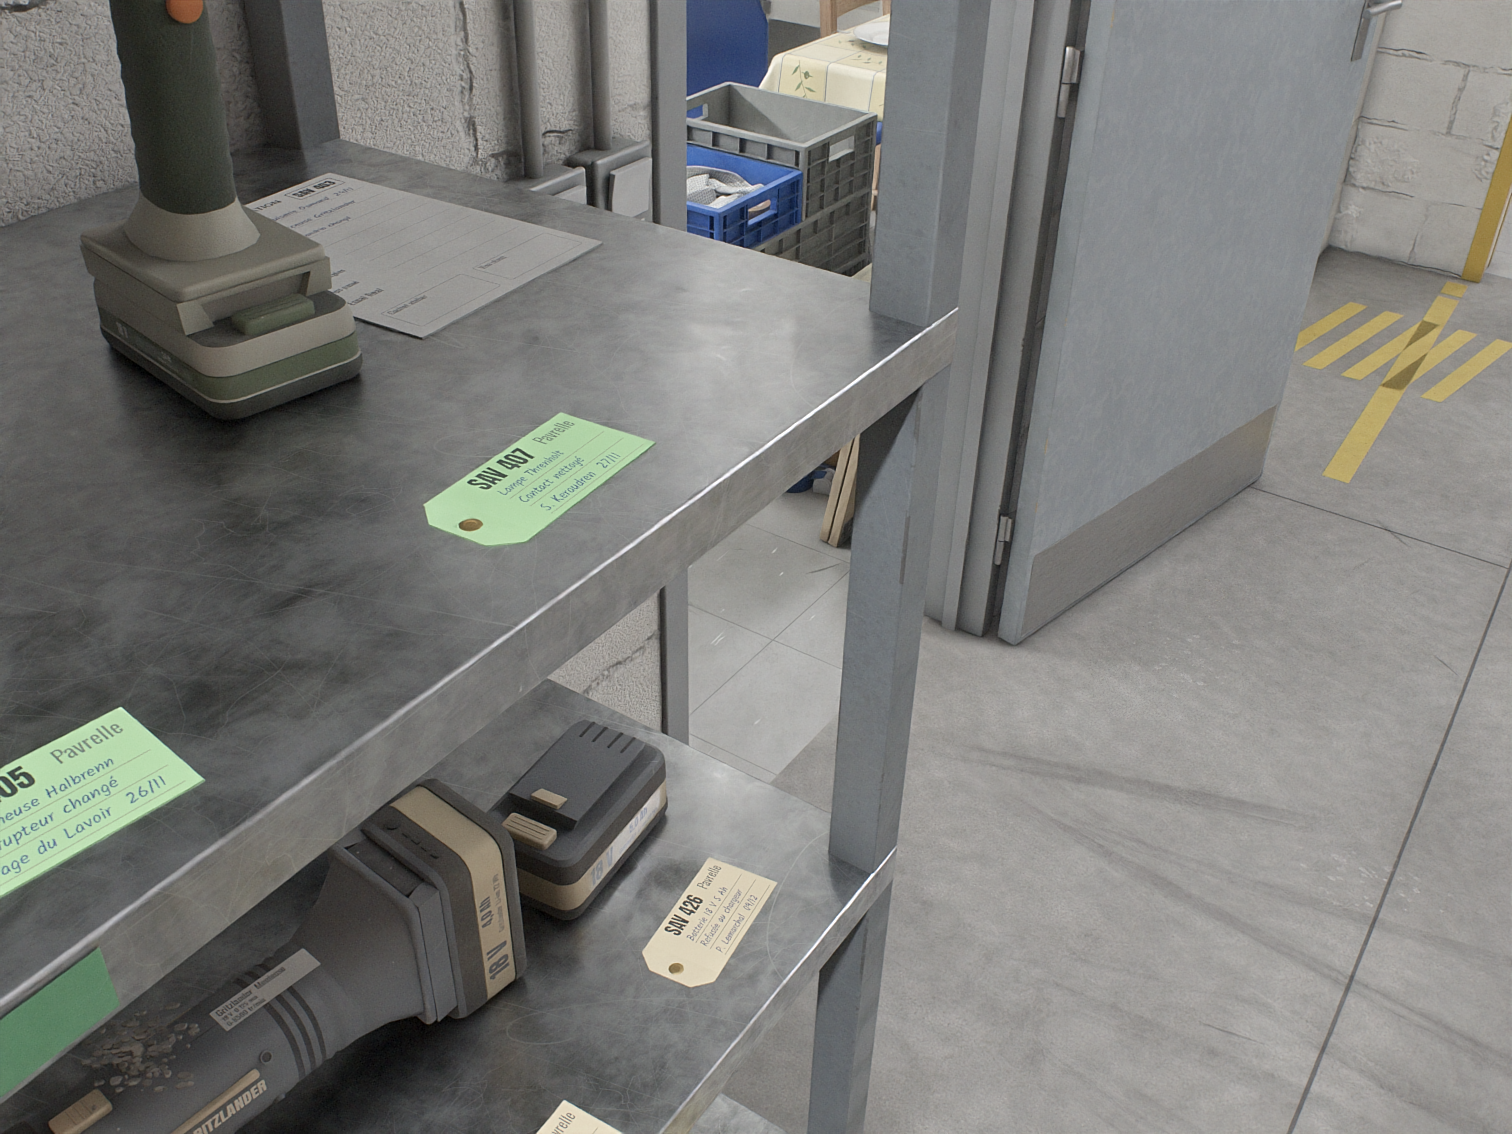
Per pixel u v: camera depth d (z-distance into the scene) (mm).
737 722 2398
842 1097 1063
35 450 581
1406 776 2320
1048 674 2526
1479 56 3830
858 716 858
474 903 772
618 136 1243
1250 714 2445
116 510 544
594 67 1166
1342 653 2596
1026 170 2128
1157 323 2439
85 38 801
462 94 1068
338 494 558
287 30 866
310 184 849
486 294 718
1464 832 2213
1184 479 2808
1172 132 2199
